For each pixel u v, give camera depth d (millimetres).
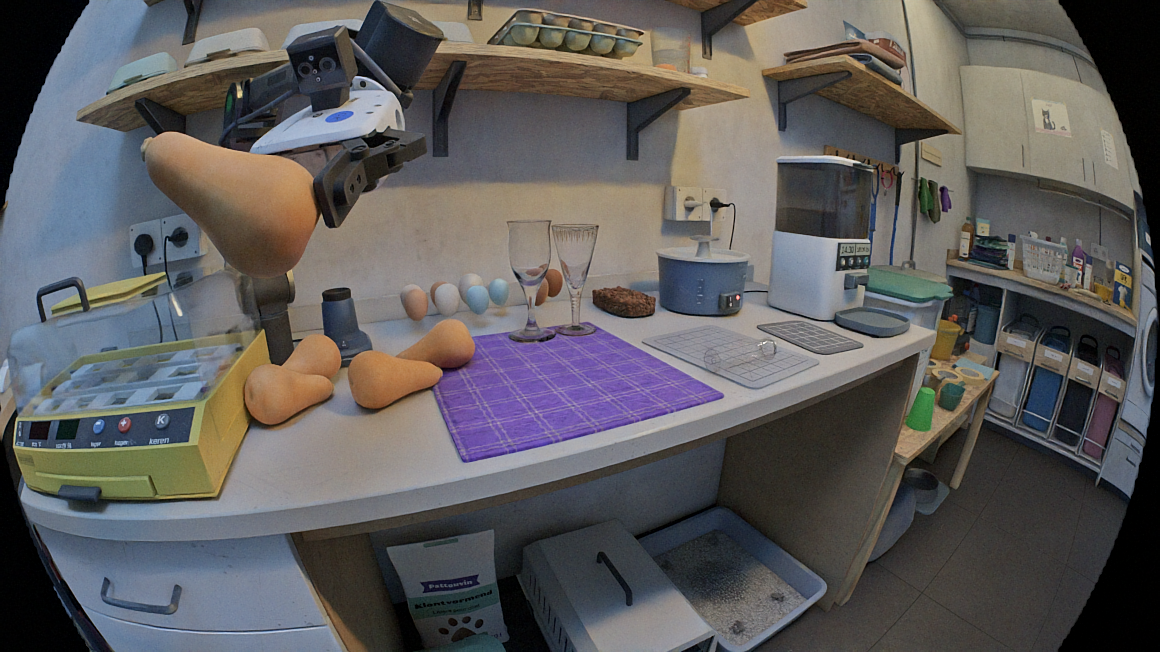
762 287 1184
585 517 1253
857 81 1016
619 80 783
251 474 344
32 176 357
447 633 950
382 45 308
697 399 512
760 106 1159
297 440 412
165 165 157
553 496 1181
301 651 360
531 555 1049
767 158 1214
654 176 1067
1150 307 551
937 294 889
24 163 302
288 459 377
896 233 1658
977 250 1883
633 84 811
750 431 1318
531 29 647
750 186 1210
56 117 366
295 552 348
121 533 232
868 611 989
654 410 488
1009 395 1726
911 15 1459
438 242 891
